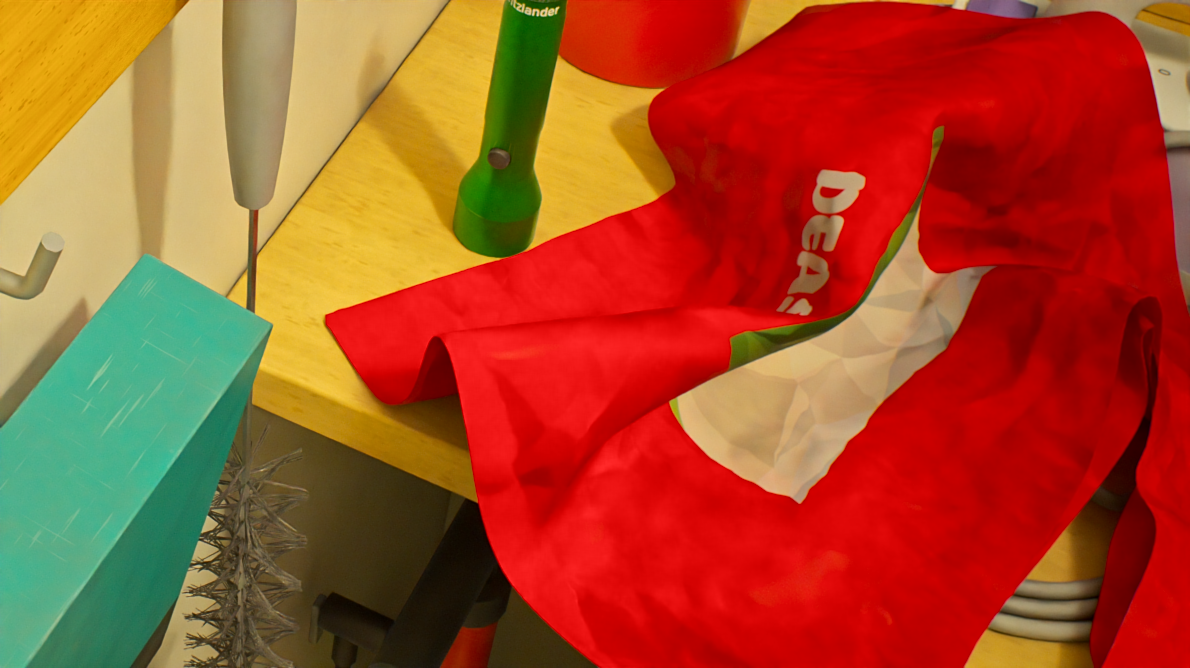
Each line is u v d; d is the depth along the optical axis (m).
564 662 1.569
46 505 0.544
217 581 0.755
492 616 1.041
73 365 0.577
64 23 0.523
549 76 0.758
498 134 0.779
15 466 0.550
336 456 1.101
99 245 0.661
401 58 0.917
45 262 0.428
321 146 0.852
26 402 0.565
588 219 0.838
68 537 0.538
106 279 0.678
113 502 0.548
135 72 0.633
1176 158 0.844
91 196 0.638
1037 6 0.831
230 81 0.581
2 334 0.614
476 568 0.976
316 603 1.136
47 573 0.530
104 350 0.582
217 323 0.597
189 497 0.627
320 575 1.181
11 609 0.520
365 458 1.173
